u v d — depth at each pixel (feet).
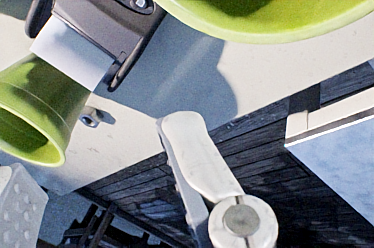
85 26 0.709
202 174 0.182
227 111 1.030
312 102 1.368
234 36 0.372
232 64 0.855
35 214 0.233
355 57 0.721
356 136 1.094
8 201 0.204
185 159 0.196
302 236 8.786
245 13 0.380
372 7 0.296
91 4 0.656
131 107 1.190
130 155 1.555
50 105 0.850
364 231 7.320
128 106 1.191
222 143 6.063
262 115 5.008
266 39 0.362
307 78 0.815
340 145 1.161
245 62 0.835
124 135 1.398
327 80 4.039
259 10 0.380
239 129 5.512
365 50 0.699
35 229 0.227
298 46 0.744
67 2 0.673
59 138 0.865
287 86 0.859
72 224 21.263
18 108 0.765
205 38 0.810
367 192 1.366
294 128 1.294
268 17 0.370
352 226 7.297
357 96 1.116
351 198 1.449
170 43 0.861
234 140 5.848
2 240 0.185
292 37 0.349
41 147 1.050
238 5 0.388
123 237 19.580
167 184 8.688
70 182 2.269
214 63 0.872
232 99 0.973
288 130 1.320
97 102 1.236
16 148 1.029
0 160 2.362
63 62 0.731
